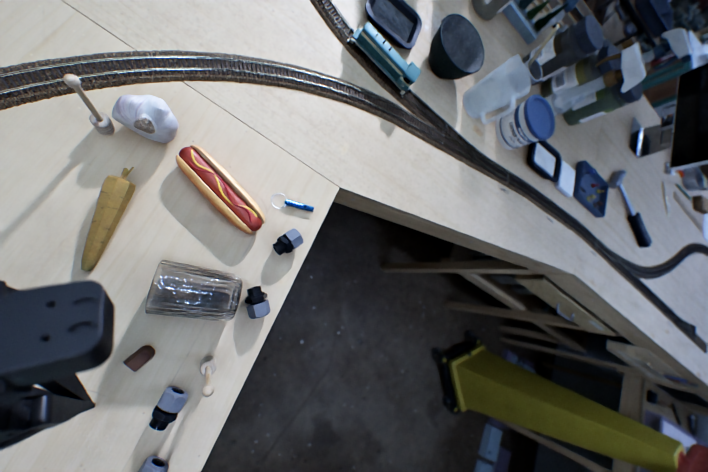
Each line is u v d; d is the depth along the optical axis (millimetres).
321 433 1520
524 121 661
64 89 359
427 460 1795
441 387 1896
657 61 3775
